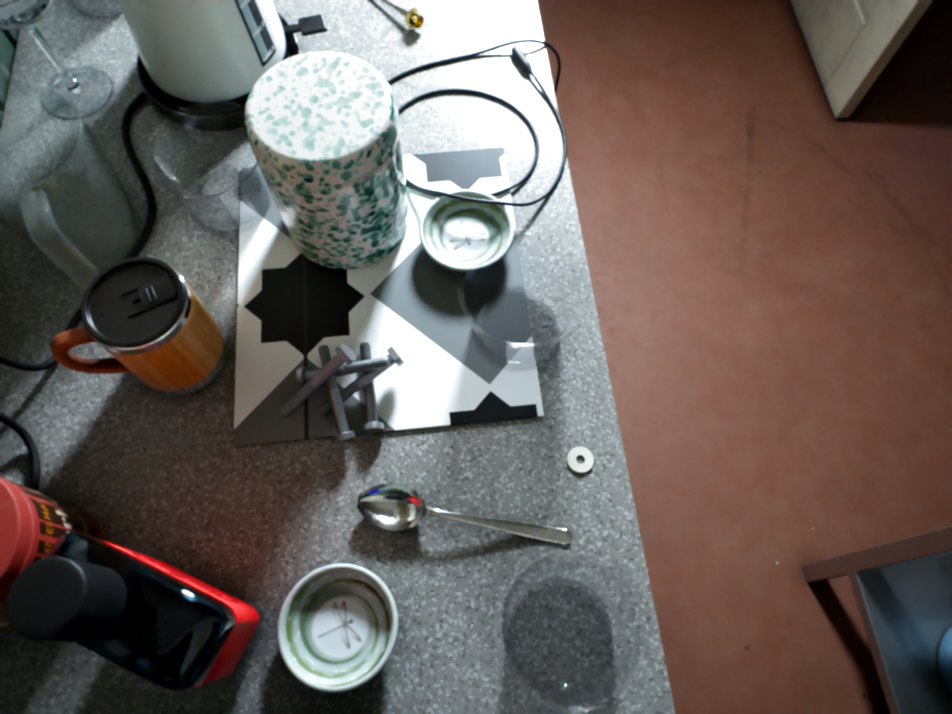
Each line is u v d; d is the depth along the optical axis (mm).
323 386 670
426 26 857
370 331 693
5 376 674
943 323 1720
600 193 1861
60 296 708
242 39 723
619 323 1712
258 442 648
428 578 605
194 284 715
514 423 660
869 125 1958
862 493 1554
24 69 824
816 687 1401
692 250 1795
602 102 1982
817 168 1899
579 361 686
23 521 496
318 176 578
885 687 1237
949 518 1535
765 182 1879
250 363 678
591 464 643
